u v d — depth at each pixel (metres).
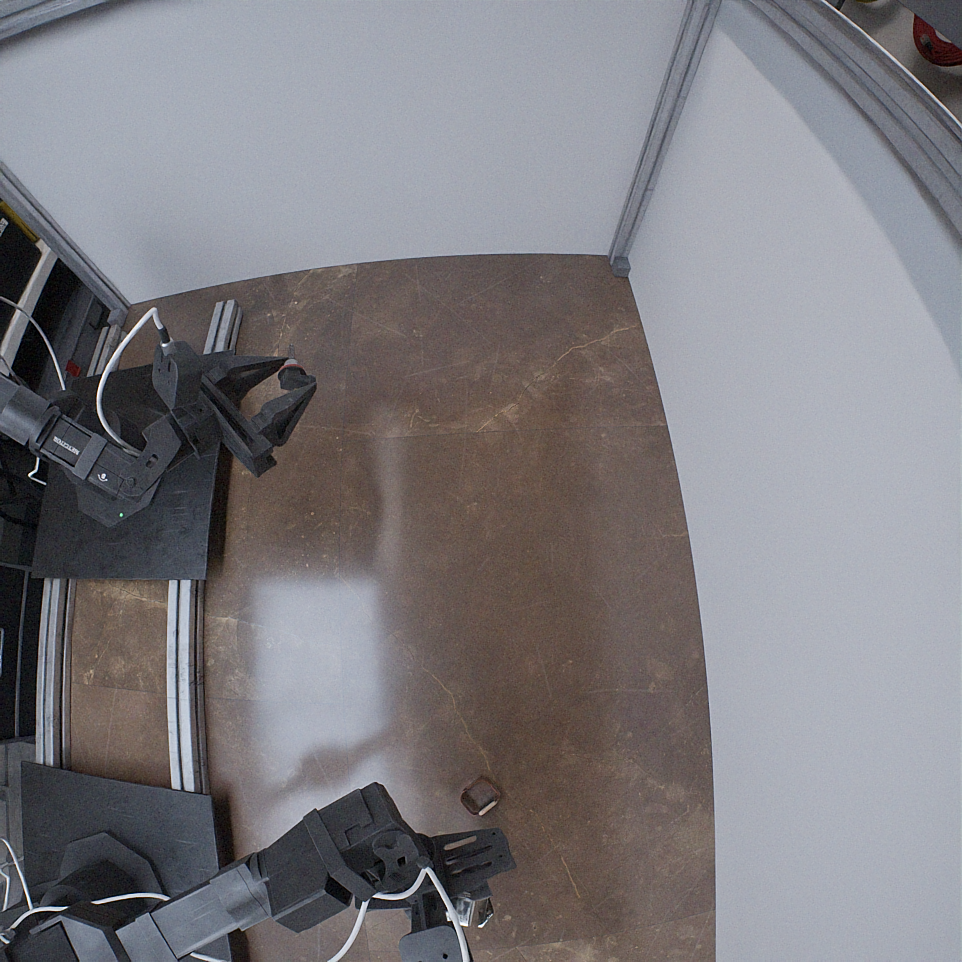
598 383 0.722
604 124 0.538
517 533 0.646
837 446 0.336
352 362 0.724
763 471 0.455
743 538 0.502
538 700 0.579
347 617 0.605
